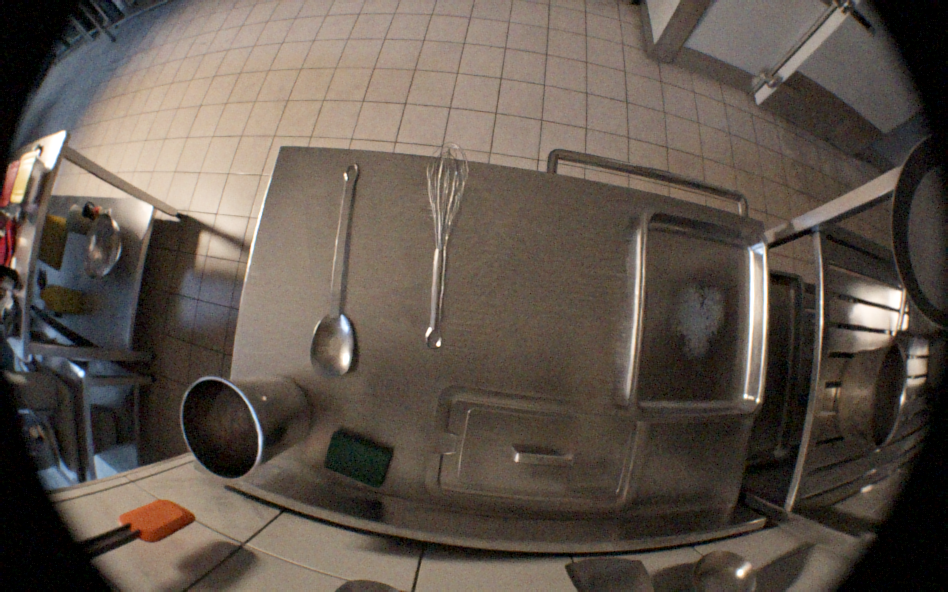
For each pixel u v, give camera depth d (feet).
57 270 4.022
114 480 0.943
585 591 0.986
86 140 5.308
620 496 1.691
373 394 1.776
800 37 3.688
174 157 5.163
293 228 1.911
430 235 1.912
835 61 3.446
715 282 1.890
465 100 5.318
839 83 3.822
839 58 3.330
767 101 5.211
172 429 4.396
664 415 1.644
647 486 1.701
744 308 1.867
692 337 1.835
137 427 3.930
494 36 5.557
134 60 5.679
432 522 1.463
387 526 1.364
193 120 5.287
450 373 1.800
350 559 1.164
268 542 1.100
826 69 3.733
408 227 1.918
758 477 2.342
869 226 5.187
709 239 1.929
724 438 1.741
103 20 5.580
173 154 5.173
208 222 4.962
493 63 5.450
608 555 1.392
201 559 0.803
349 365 1.732
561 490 1.700
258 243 1.895
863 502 1.174
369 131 5.214
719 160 5.254
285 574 0.932
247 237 4.927
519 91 5.361
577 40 5.584
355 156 1.984
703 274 1.897
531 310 1.856
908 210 0.763
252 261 1.877
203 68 5.503
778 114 5.419
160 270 4.821
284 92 5.350
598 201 1.957
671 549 1.387
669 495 1.689
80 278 4.041
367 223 1.919
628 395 1.788
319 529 1.339
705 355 1.821
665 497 1.687
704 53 5.050
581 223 1.935
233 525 1.122
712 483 1.695
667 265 1.902
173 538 0.831
